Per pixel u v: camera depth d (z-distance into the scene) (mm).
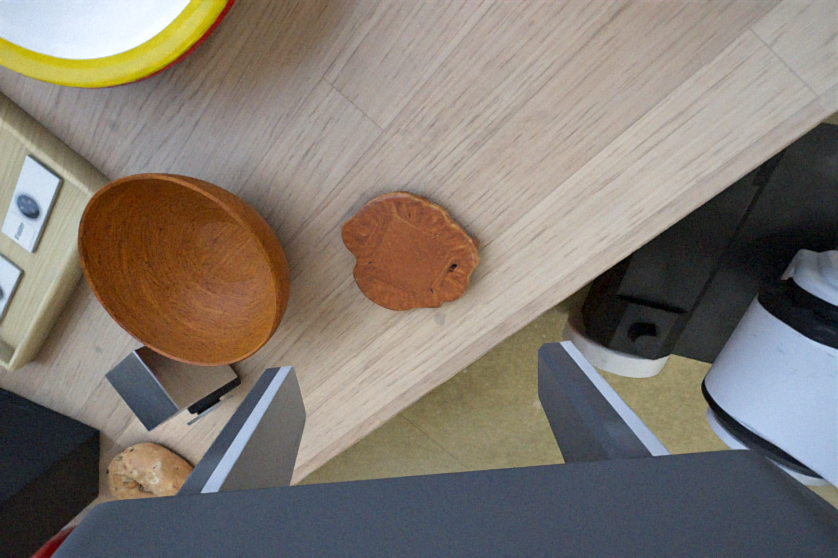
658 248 749
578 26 195
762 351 384
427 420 1279
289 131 247
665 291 776
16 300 355
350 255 270
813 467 354
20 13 221
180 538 57
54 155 274
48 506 386
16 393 417
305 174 255
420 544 53
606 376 1084
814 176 673
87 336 360
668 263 755
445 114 224
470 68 212
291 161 254
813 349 350
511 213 236
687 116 199
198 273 291
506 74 210
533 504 57
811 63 181
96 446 414
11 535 358
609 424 86
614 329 808
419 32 211
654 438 80
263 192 267
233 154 261
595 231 229
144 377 282
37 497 368
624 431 83
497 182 231
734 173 204
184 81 250
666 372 1042
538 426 1193
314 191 258
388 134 235
